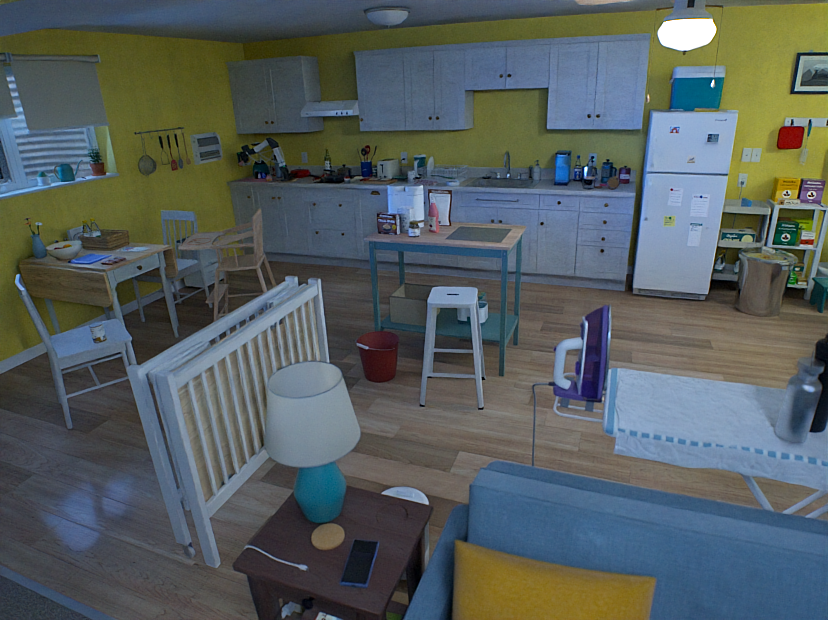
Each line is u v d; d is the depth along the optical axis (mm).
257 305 2487
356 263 5760
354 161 5886
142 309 4574
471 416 3085
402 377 3536
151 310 4841
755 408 1465
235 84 5702
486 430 2952
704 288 4427
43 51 3814
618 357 3672
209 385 2036
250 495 2532
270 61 5448
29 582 2069
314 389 1602
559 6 4094
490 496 1239
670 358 3626
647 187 4302
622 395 1560
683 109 4247
